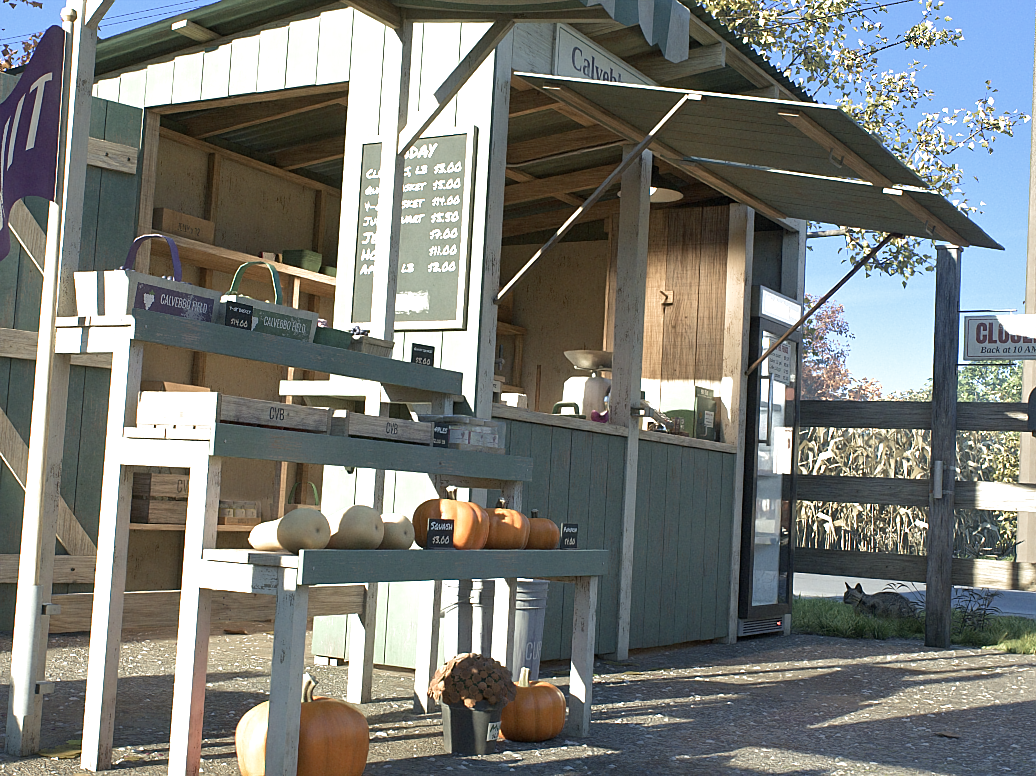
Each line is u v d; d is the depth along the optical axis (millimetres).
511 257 8060
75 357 5154
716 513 6219
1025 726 4183
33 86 2776
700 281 6605
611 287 6847
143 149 5415
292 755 2573
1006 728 4089
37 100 2793
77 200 3026
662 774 3098
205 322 3021
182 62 5328
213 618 3406
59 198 2882
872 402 7138
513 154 6662
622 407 5467
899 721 4140
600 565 3564
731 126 4646
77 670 4233
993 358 6783
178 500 5933
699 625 6066
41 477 2856
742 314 6440
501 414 4636
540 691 3433
